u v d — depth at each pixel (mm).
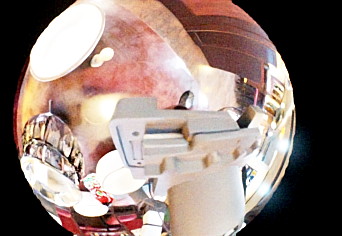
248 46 483
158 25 737
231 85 2072
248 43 449
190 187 51
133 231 842
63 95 148
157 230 199
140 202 322
